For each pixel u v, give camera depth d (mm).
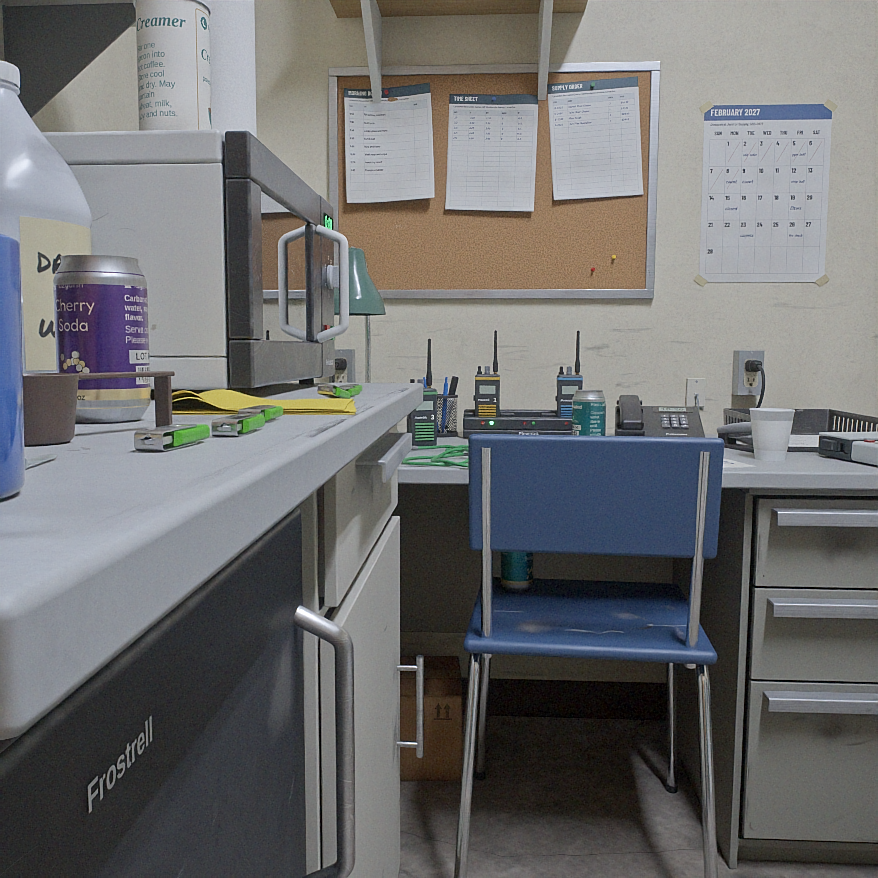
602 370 2095
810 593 1470
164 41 954
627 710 2175
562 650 1400
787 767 1504
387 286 2097
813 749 1497
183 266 874
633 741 2056
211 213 867
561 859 1578
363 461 928
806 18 1981
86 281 600
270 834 611
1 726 188
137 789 375
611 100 2016
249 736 554
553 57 2027
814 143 2007
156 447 448
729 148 2021
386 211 2078
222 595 495
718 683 1635
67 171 737
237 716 527
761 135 2013
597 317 2083
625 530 1350
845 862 1566
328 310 1291
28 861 285
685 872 1539
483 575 1402
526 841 1636
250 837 558
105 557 233
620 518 1347
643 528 1345
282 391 1093
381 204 2077
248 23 1092
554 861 1572
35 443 475
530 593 1695
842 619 1471
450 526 2069
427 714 1846
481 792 1817
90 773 330
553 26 2020
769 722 1498
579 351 1944
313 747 823
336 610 889
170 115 963
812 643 1478
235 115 1085
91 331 604
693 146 2027
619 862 1569
